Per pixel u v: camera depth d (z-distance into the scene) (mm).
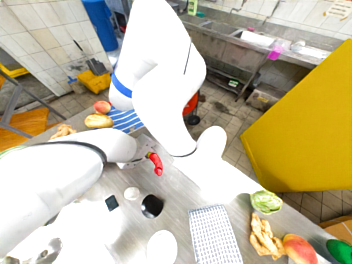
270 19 1535
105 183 481
